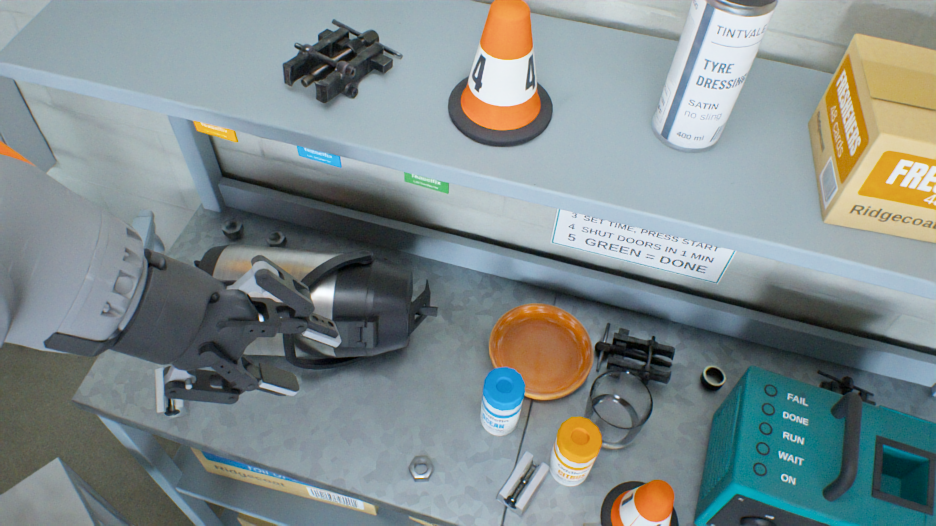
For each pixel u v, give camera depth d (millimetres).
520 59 627
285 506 1317
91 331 454
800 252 608
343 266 999
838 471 830
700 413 1049
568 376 1069
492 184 652
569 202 641
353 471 980
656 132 683
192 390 563
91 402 1027
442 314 1137
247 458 987
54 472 1122
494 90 645
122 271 463
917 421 871
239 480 1343
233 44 750
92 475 1847
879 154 554
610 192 639
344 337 972
